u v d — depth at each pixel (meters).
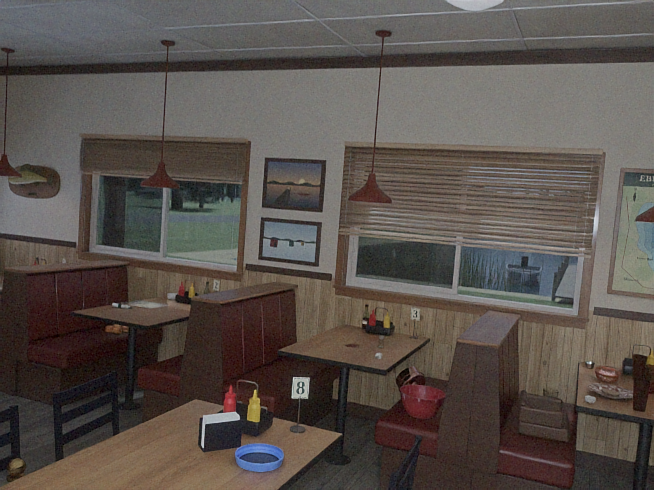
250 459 2.225
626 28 3.630
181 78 5.462
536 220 4.271
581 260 4.123
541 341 4.321
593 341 4.185
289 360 4.791
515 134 4.336
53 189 6.045
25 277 4.692
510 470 3.289
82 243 5.996
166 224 5.728
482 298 4.547
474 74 4.433
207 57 5.223
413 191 4.584
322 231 4.968
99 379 2.756
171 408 4.210
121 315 4.609
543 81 4.247
